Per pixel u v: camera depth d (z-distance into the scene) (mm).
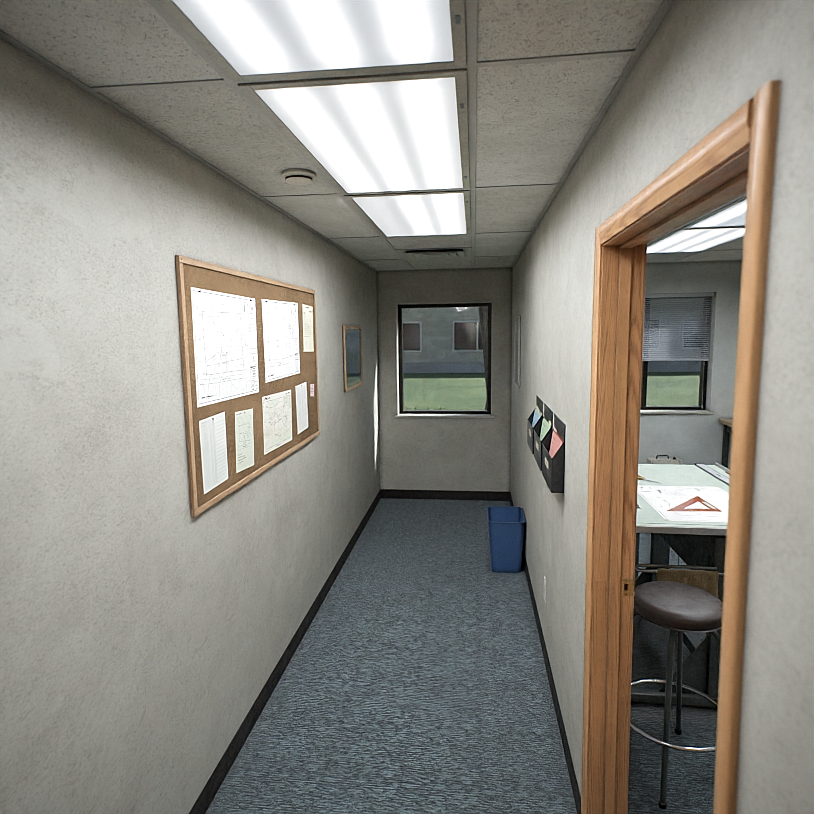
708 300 5684
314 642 3389
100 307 1579
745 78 842
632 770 2387
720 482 3239
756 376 793
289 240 3185
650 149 1288
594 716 1939
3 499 1259
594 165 1884
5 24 1214
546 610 3100
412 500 6208
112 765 1643
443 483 6205
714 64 951
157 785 1876
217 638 2302
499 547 4290
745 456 809
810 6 684
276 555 2982
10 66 1282
